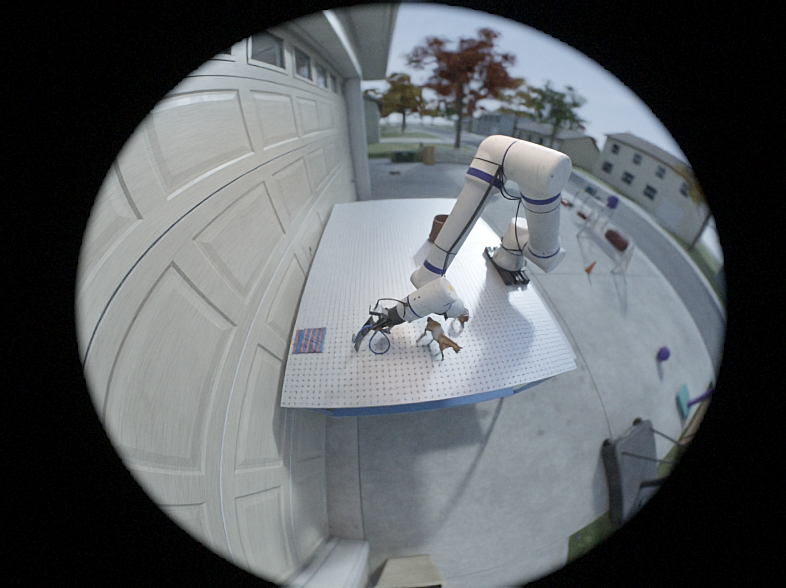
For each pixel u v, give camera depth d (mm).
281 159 786
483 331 866
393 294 1010
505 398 1363
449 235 647
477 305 963
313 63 753
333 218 1579
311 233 1295
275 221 823
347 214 1620
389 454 1135
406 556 619
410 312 659
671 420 811
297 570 262
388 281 1071
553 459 1002
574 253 2675
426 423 1274
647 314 1833
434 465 1080
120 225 144
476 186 529
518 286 1052
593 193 3338
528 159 368
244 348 589
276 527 381
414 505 898
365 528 775
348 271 1127
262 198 691
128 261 183
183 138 227
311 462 875
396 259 1193
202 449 299
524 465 1015
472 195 548
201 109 225
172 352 301
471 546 645
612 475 703
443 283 596
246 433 494
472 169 508
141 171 149
